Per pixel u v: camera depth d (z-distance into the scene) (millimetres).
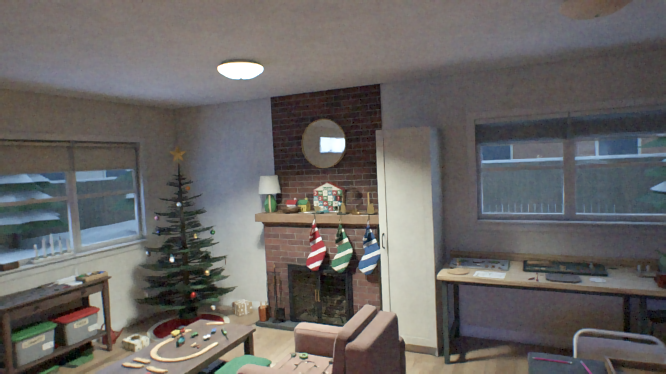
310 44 2845
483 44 3057
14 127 3891
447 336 3685
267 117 5052
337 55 3177
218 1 2029
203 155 5501
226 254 5463
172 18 2229
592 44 3208
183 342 3274
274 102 4985
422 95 4269
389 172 3899
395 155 3863
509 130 3981
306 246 4620
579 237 3782
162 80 3777
